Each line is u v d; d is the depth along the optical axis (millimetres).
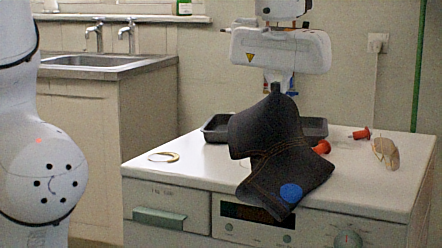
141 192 1151
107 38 2783
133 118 2305
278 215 991
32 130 592
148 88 2414
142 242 1184
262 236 1044
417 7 2257
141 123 2378
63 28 2859
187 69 2674
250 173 1104
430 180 1322
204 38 2608
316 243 997
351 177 1079
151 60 2476
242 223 1058
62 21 2858
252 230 1051
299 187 982
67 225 676
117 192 2272
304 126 1467
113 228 2320
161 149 1275
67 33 2858
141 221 1134
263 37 998
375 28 2332
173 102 2680
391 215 924
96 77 2159
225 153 1242
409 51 2305
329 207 971
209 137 1321
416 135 1397
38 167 563
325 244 990
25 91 672
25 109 680
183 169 1130
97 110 2225
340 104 2455
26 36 607
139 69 2296
